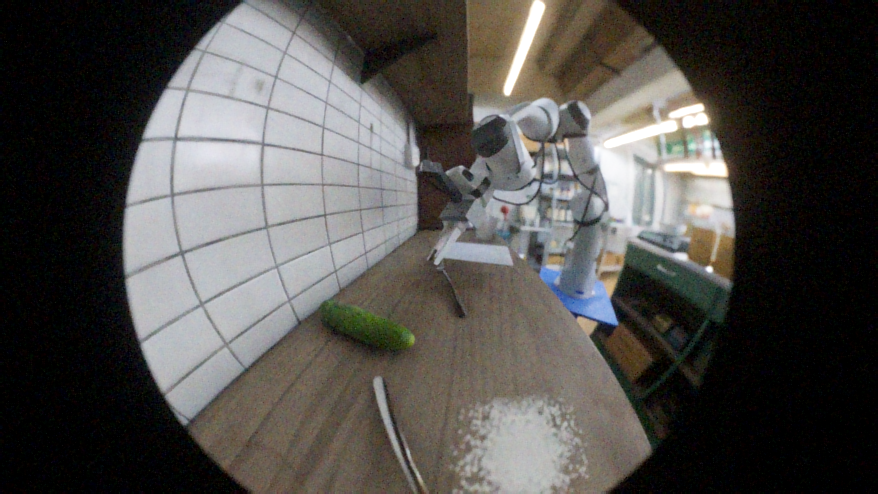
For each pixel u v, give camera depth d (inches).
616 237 57.37
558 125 11.78
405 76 10.68
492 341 5.33
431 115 19.87
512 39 29.59
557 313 6.08
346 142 9.12
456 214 12.71
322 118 6.42
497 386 3.41
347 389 3.26
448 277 10.20
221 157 1.97
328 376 3.55
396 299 8.57
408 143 21.20
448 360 4.68
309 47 2.90
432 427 2.37
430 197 28.06
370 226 13.77
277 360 3.38
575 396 2.09
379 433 2.09
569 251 43.29
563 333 4.77
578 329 4.65
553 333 4.96
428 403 3.11
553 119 10.21
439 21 4.01
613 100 19.67
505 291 8.82
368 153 12.11
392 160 17.05
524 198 69.02
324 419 2.07
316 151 6.79
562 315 5.84
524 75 46.23
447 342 5.54
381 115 12.92
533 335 5.18
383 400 2.99
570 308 13.93
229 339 2.24
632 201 46.97
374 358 4.68
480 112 60.77
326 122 6.83
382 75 10.07
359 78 8.07
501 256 14.72
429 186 27.52
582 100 37.67
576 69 24.33
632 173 41.83
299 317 6.20
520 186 11.40
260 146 3.51
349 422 2.22
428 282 10.48
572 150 13.72
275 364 3.17
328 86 5.77
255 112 2.59
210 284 2.00
